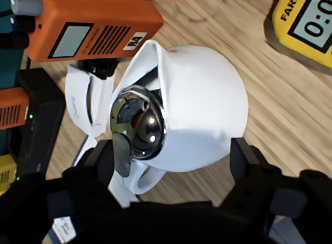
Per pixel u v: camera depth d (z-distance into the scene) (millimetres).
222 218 82
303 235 115
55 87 425
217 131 209
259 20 224
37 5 190
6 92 395
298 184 119
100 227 80
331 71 199
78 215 105
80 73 322
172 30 280
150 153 206
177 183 319
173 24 278
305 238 113
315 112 212
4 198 107
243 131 239
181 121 198
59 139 468
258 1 222
